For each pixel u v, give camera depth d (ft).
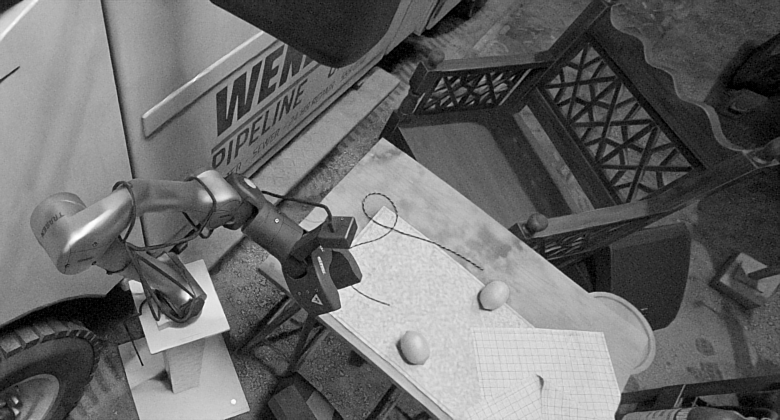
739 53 7.539
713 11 7.948
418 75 4.351
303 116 4.219
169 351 3.380
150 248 1.724
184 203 1.758
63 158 2.061
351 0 0.955
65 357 3.763
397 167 3.259
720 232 6.185
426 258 2.979
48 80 1.648
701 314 5.701
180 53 2.127
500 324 2.819
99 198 2.553
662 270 4.980
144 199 1.565
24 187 1.987
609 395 2.659
